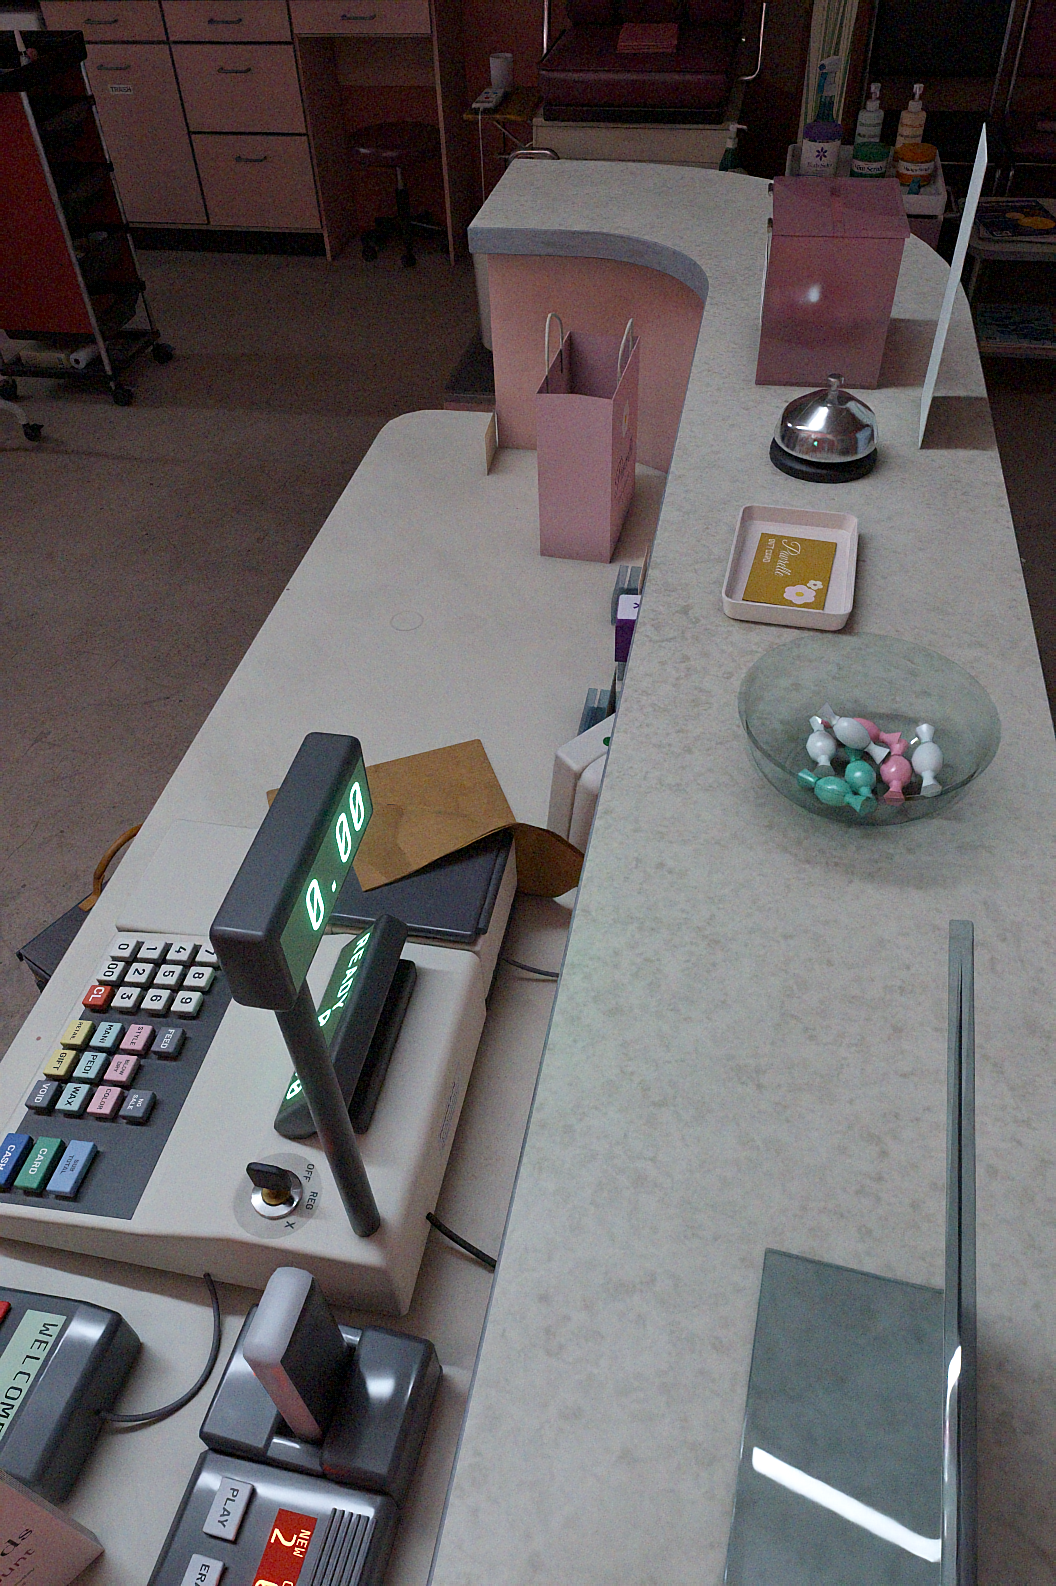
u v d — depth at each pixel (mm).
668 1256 441
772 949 545
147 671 2417
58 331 3202
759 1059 502
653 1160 470
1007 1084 489
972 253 2822
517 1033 863
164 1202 703
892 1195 455
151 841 1020
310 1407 595
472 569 1314
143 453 3114
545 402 1190
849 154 2790
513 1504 382
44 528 2849
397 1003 762
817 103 2944
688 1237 446
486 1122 810
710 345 1034
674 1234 447
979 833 594
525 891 950
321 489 2940
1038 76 3478
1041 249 2784
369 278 3979
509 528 1375
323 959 814
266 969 441
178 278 4043
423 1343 648
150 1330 714
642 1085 495
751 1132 477
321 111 3859
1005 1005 518
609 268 1320
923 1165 464
